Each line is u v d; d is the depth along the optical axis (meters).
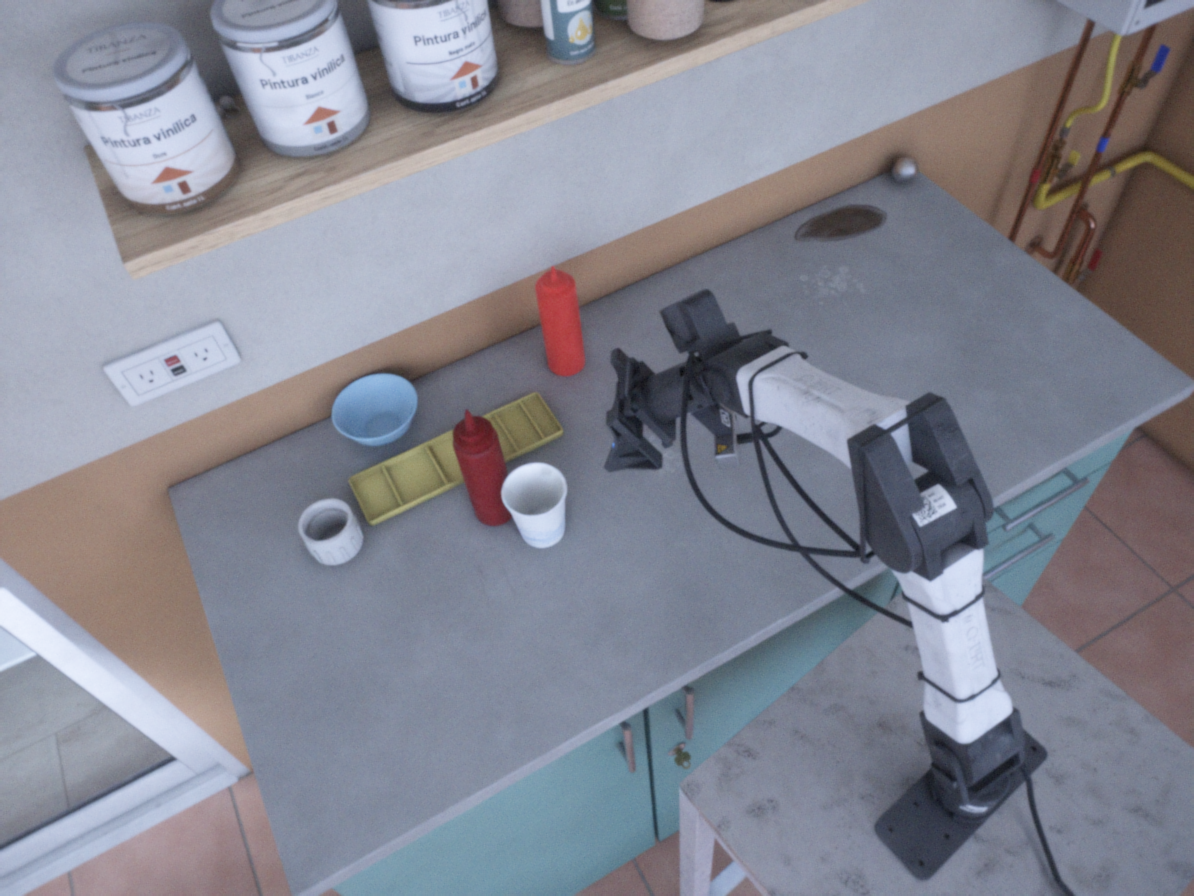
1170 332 2.104
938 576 0.763
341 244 1.143
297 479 1.267
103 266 1.011
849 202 1.540
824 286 1.424
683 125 1.285
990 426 1.240
